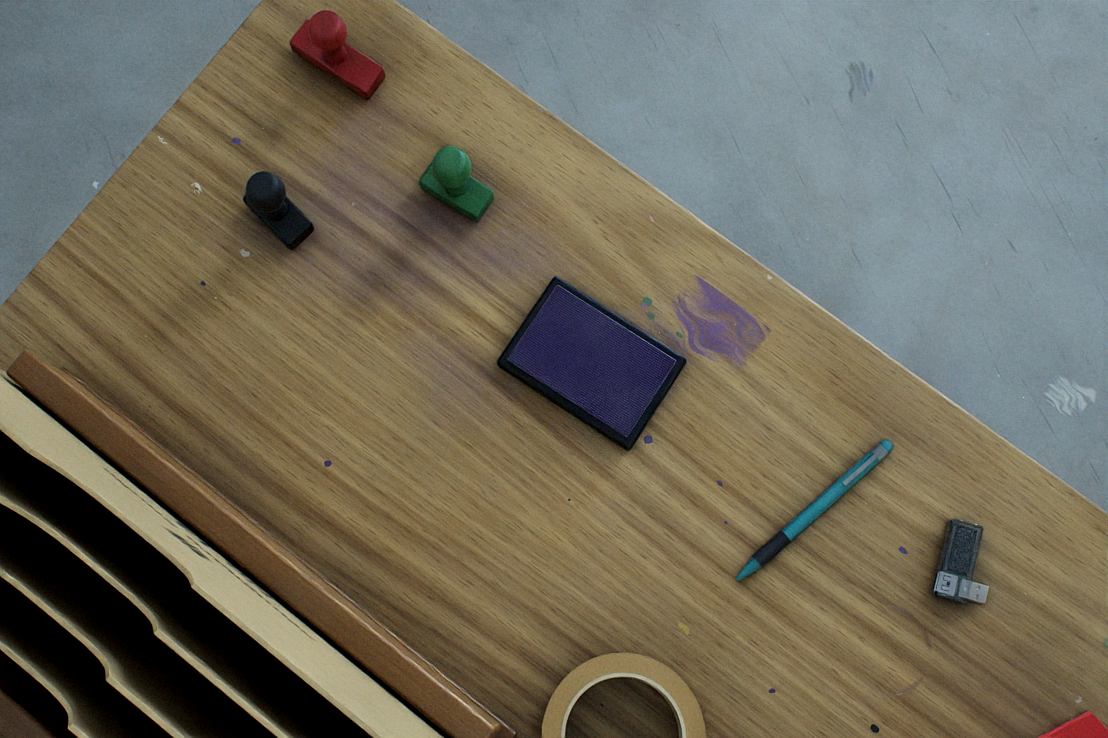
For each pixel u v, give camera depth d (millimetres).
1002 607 979
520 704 974
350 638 888
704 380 1018
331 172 1060
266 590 913
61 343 1038
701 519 998
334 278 1043
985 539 989
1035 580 982
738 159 1981
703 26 2025
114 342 1037
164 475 914
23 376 930
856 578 986
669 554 993
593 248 1042
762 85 2003
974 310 1926
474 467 1010
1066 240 1943
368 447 1015
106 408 968
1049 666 969
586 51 2022
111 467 908
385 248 1046
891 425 1008
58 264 1051
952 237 1948
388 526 1003
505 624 986
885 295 1934
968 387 1904
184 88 2028
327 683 685
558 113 2003
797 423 1010
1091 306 1922
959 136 1979
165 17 2052
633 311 1031
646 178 1979
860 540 991
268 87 1076
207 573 745
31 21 2057
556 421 1015
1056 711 963
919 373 1909
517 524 1001
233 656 761
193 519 907
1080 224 1947
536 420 1016
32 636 759
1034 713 963
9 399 826
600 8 2035
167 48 2042
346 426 1019
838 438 1007
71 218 1991
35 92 2033
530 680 978
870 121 1987
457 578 994
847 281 1939
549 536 998
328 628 890
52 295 1046
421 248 1046
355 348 1031
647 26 2027
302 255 1047
